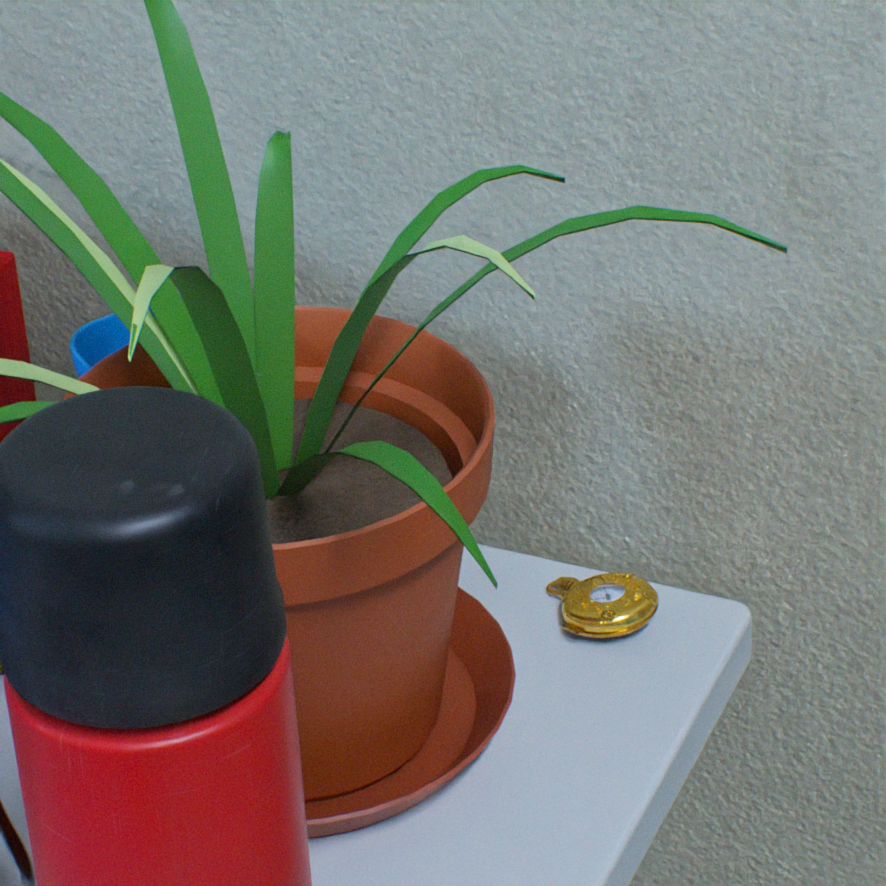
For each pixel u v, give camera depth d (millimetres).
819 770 1044
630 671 957
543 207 960
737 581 1012
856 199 903
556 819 893
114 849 686
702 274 946
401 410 926
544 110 938
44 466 656
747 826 1076
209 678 663
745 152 912
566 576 1008
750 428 972
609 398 992
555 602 994
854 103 884
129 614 646
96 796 677
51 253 1075
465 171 966
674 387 977
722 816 1079
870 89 879
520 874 871
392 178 982
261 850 700
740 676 984
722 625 977
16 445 665
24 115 882
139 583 642
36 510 642
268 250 865
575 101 931
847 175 900
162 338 880
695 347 964
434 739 925
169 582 644
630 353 977
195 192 854
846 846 1059
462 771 916
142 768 669
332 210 1002
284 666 691
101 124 1028
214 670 662
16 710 683
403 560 832
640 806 896
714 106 908
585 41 916
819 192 908
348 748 885
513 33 927
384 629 856
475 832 889
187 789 675
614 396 991
